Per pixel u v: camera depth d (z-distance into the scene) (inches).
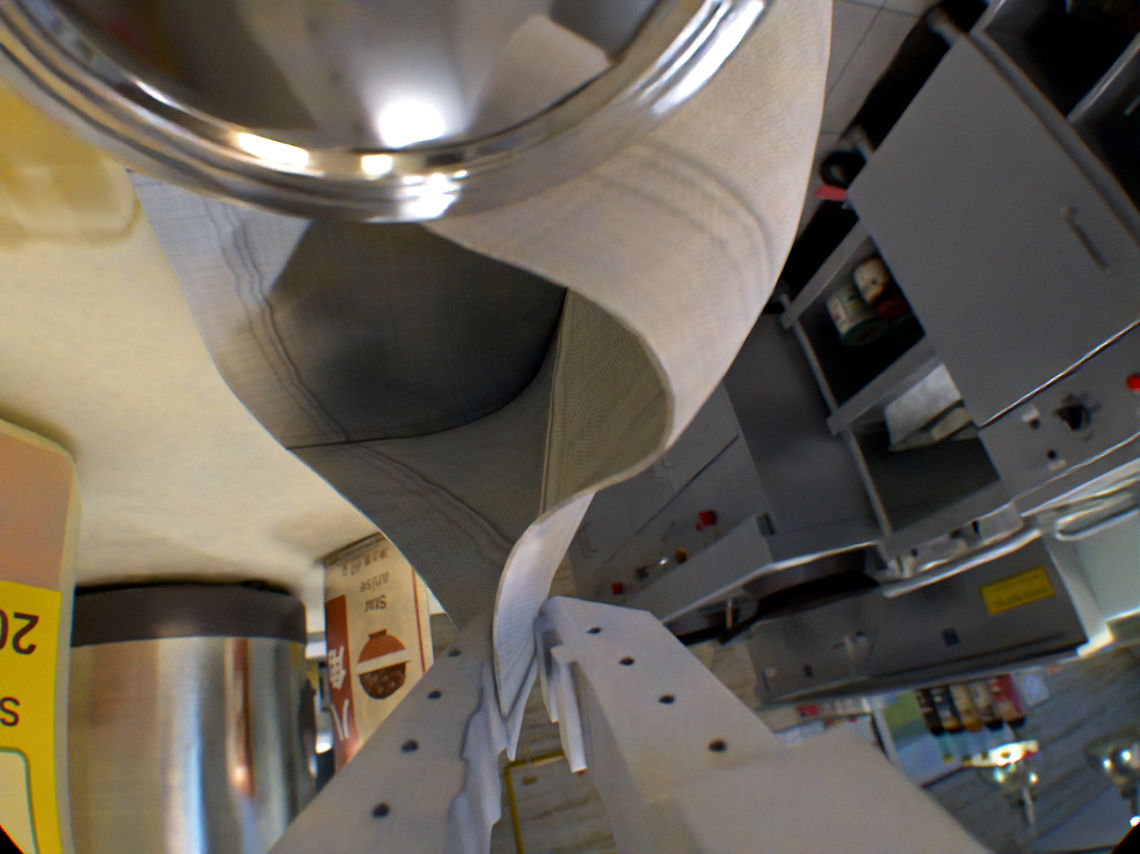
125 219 6.32
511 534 5.43
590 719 3.13
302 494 13.82
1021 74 36.10
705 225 2.51
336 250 7.43
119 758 14.04
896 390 55.48
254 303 7.74
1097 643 55.23
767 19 2.85
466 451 7.36
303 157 2.36
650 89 2.34
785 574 67.36
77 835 12.87
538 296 8.99
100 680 14.86
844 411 57.92
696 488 68.43
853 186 50.84
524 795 134.11
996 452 39.74
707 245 2.47
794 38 2.89
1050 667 59.21
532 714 143.59
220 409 10.04
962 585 70.81
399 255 7.74
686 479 70.58
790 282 74.31
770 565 53.46
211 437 10.77
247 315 7.77
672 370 2.20
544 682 3.74
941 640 73.95
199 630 16.50
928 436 59.54
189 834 13.85
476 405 9.81
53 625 7.96
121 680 14.99
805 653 101.36
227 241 6.86
